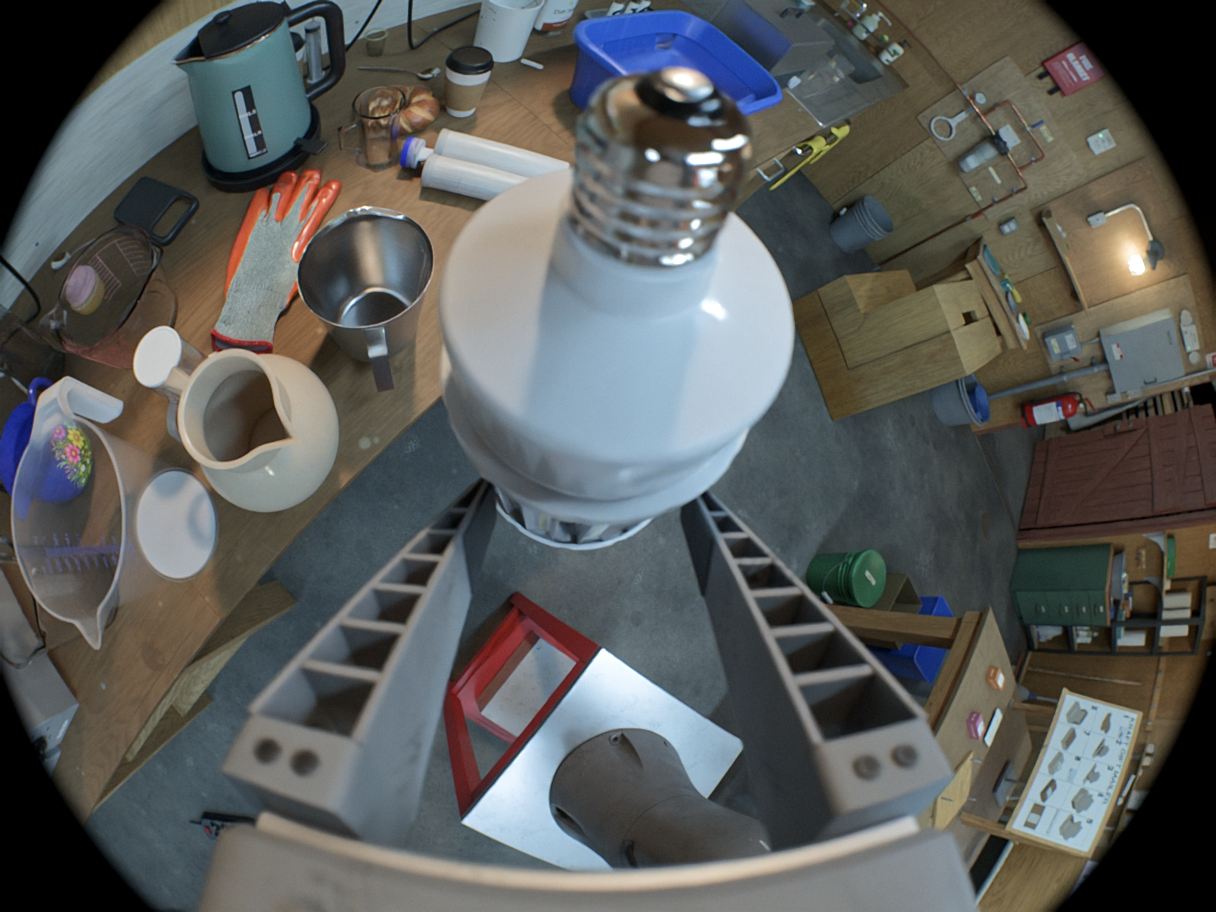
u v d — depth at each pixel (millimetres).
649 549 1534
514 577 1362
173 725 698
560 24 597
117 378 333
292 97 350
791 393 1871
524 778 609
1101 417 2594
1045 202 1280
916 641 1110
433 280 496
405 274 441
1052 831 503
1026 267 1593
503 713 1053
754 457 1747
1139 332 1134
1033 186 1275
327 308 412
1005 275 1680
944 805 765
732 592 98
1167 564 1379
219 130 311
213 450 340
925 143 1577
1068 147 982
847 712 71
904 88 1332
